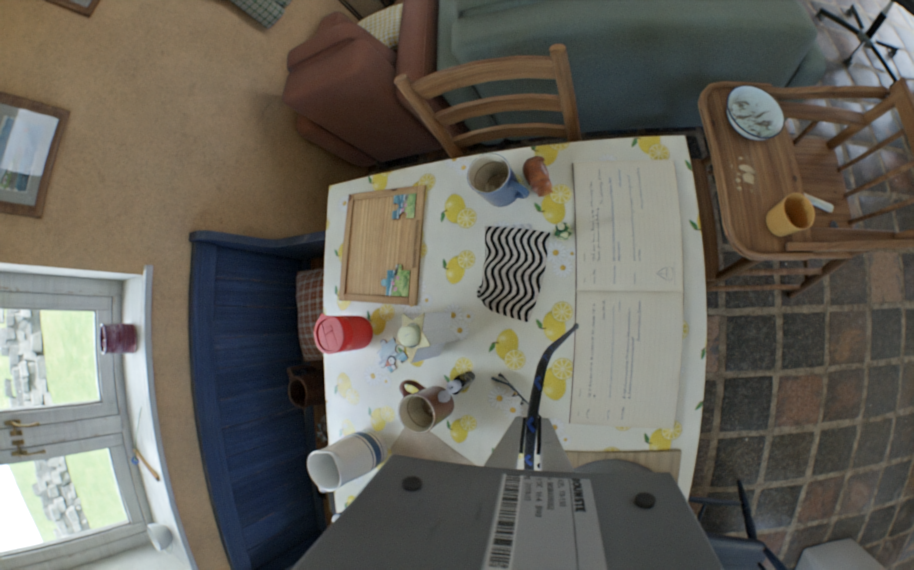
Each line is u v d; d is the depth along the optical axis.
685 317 0.539
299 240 1.006
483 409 0.674
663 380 0.540
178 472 0.762
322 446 1.231
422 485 0.090
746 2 0.466
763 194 0.490
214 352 0.917
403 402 0.645
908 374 0.681
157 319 0.772
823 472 0.846
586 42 0.695
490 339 0.676
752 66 0.620
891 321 0.754
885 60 0.575
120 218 0.655
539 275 0.639
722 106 0.516
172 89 0.734
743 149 0.503
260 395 1.086
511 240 0.666
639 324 0.562
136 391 0.748
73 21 0.347
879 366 0.773
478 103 0.743
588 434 0.594
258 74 1.039
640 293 0.568
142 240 0.725
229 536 0.835
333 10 1.364
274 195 1.190
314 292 1.106
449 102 1.033
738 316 1.083
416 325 0.623
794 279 0.987
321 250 1.136
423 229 0.743
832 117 0.414
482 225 0.692
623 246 0.578
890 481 0.642
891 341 0.748
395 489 0.088
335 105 1.025
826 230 0.441
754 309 1.058
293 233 1.290
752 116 0.489
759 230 0.494
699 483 1.087
